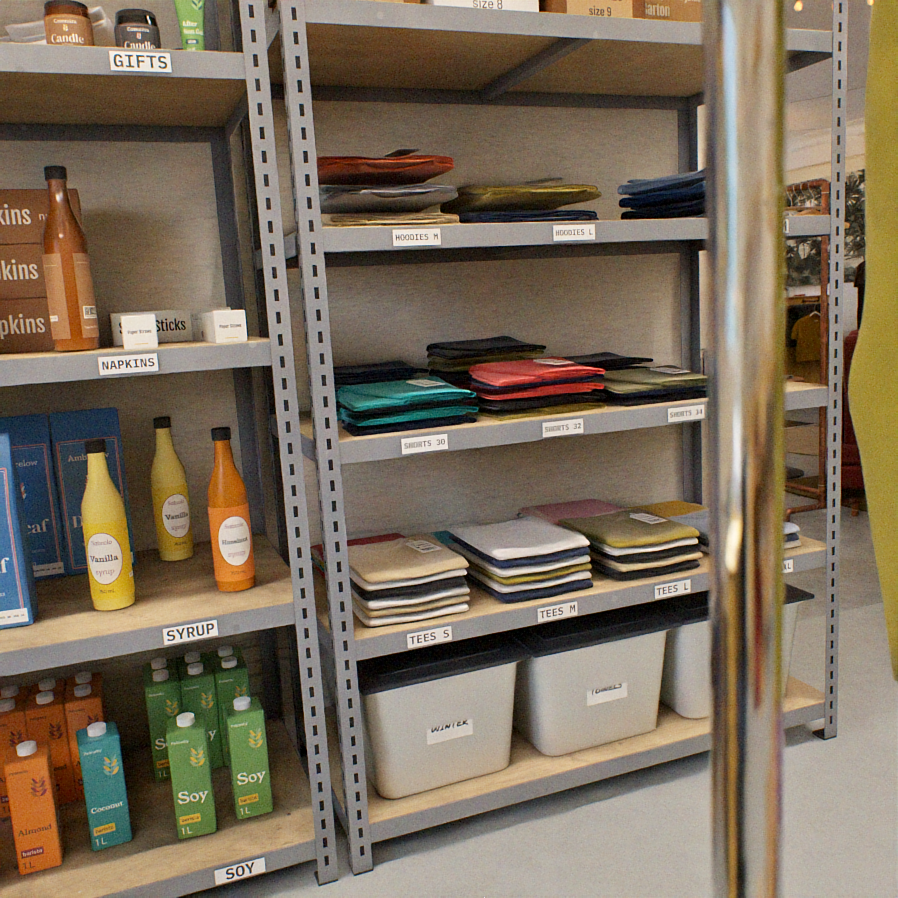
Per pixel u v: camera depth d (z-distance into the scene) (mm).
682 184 2004
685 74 2113
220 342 1542
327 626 1721
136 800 1836
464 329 2249
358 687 1709
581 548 1840
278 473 2101
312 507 2167
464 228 1615
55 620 1564
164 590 1700
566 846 1761
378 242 1561
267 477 2117
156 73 1397
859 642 2668
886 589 617
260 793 1750
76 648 1467
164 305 1983
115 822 1675
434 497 2280
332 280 2111
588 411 1791
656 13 1940
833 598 2057
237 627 1561
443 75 1991
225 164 1967
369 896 1646
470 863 1725
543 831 1815
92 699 1831
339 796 1806
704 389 2062
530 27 1610
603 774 1889
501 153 2223
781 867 309
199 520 2073
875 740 2096
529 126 2240
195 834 1693
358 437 1617
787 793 1899
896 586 606
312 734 1635
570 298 2346
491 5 1663
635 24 1685
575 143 2292
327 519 1591
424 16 1538
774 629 292
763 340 276
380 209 1824
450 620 1714
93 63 1363
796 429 6587
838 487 2018
